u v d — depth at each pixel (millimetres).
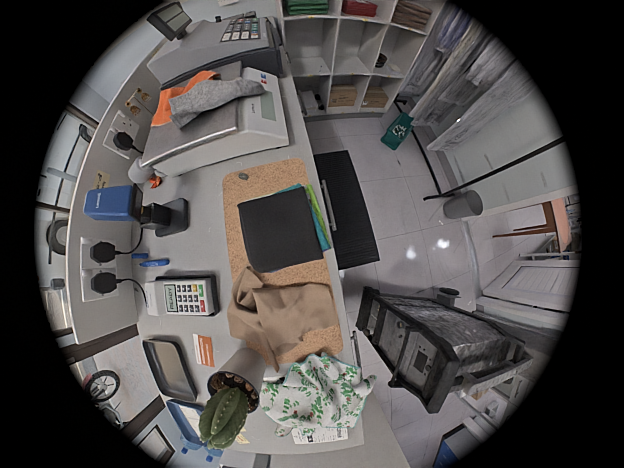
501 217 1222
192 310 234
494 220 1217
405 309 704
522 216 1221
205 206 306
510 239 1175
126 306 240
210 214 303
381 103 1247
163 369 238
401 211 1241
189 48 202
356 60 913
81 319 121
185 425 205
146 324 261
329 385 234
